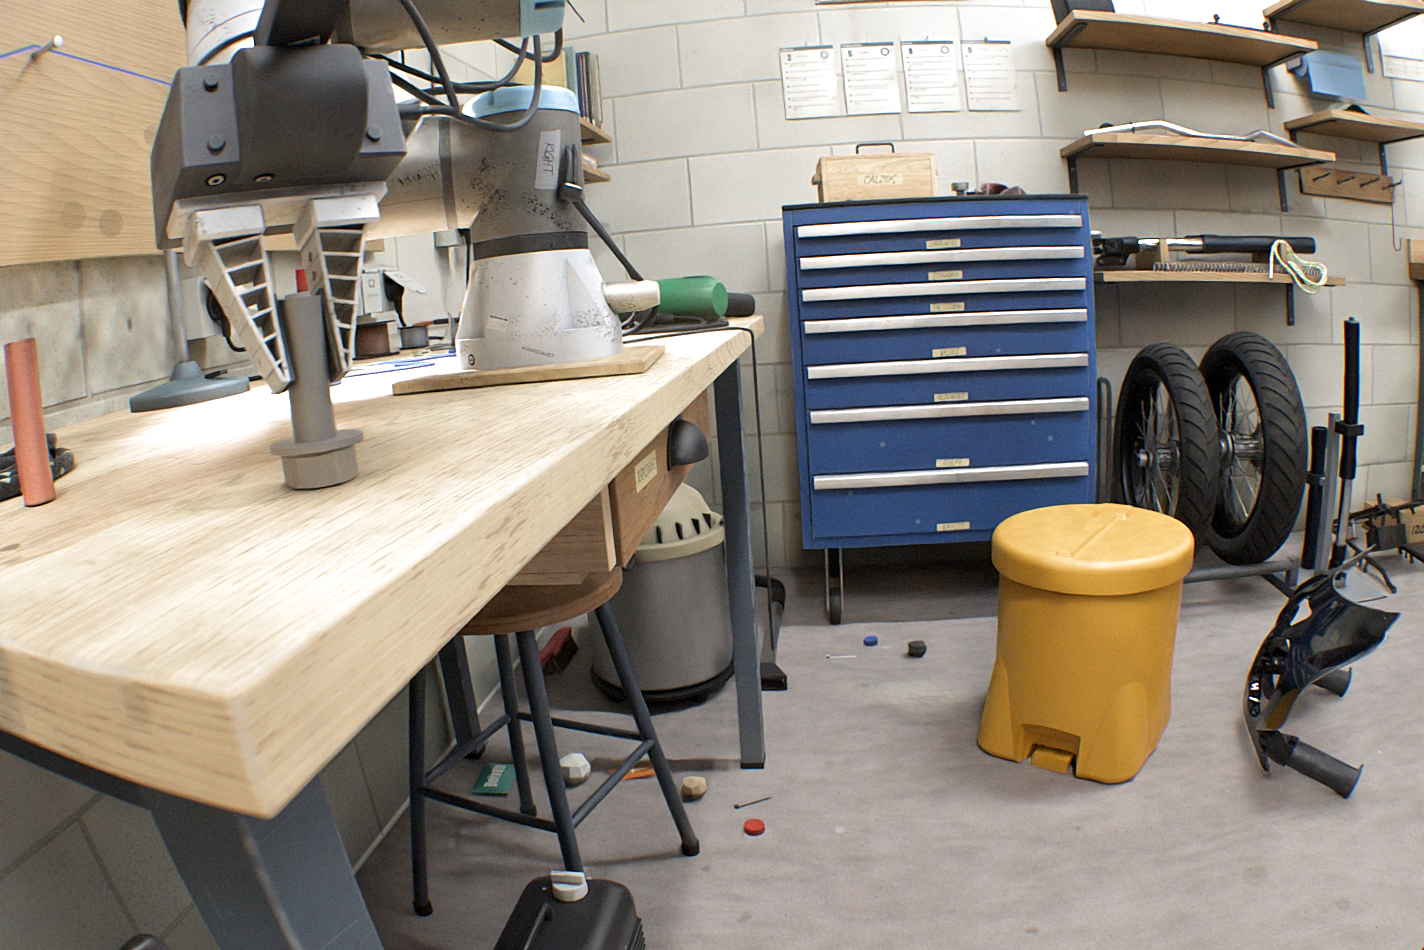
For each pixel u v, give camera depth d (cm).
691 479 253.5
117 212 75.2
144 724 13.0
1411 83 188.0
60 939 54.4
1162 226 217.3
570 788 144.8
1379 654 140.1
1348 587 176.8
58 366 69.5
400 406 51.4
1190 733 134.5
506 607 95.9
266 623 15.4
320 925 19.2
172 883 75.8
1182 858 101.0
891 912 104.8
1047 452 187.7
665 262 241.8
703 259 240.0
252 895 17.6
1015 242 179.5
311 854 19.6
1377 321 208.3
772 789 140.2
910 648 185.1
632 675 115.2
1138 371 204.0
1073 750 130.9
